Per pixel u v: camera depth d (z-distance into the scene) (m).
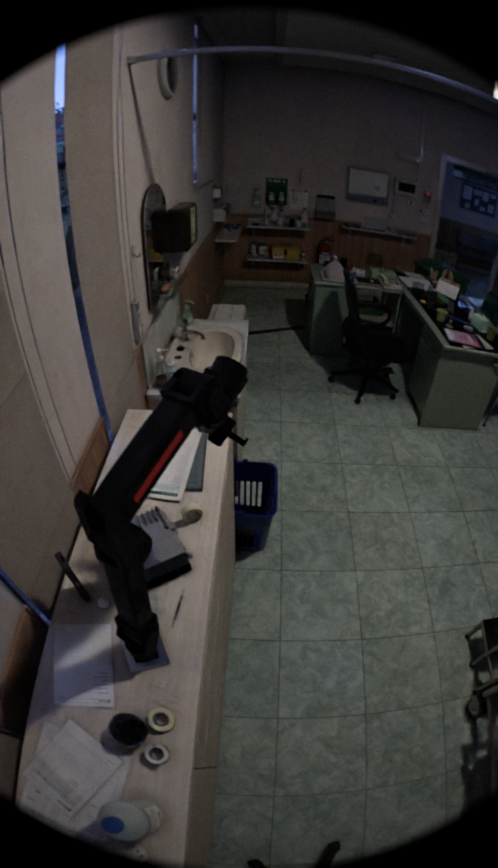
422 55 1.500
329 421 2.896
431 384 2.622
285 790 1.125
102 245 1.108
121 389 1.450
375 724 1.344
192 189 2.435
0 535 0.691
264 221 4.109
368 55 1.839
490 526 2.151
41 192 0.721
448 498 2.340
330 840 0.900
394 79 2.427
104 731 0.603
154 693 0.686
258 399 3.080
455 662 1.528
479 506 2.278
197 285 3.003
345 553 2.067
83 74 0.639
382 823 0.935
